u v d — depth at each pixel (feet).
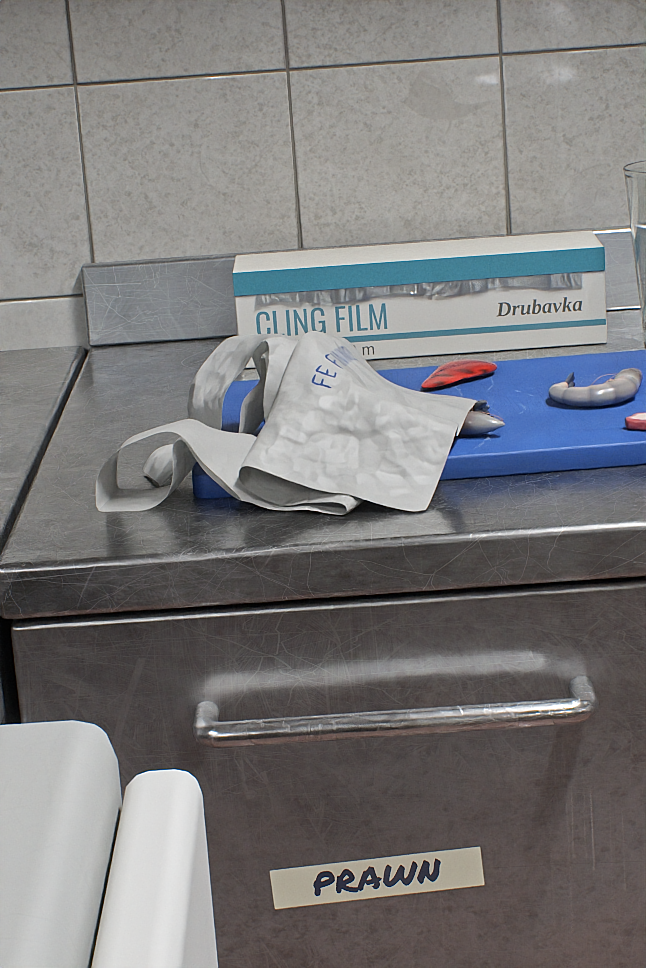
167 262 7.117
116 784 0.841
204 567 5.005
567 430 5.557
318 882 5.248
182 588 5.018
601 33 7.010
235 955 5.300
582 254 6.642
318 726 4.970
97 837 0.779
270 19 6.991
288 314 6.690
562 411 5.742
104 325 7.169
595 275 6.665
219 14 6.985
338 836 5.219
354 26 6.998
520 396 5.925
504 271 6.654
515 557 5.004
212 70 7.032
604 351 6.627
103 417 6.272
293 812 5.202
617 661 5.107
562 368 6.199
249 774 5.176
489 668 5.109
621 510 5.079
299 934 5.287
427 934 5.289
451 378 6.080
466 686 5.121
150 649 5.091
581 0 6.982
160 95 7.052
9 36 6.999
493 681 5.118
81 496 5.505
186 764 5.168
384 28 7.000
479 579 5.017
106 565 5.003
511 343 6.719
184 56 7.019
